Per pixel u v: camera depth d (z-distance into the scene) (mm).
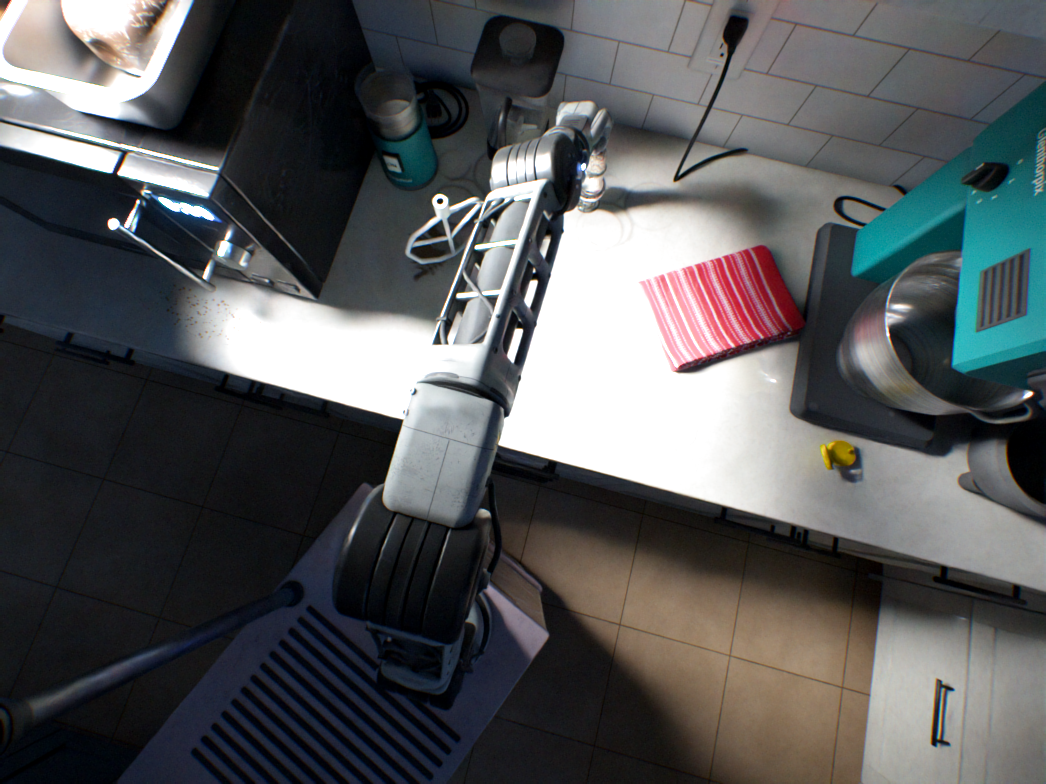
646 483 724
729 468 729
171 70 475
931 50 604
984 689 1091
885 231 698
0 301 777
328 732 916
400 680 597
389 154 725
